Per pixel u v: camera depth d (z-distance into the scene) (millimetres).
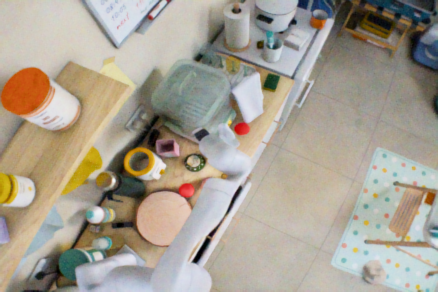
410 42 2207
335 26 2319
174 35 1019
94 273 742
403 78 2098
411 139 1931
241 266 1774
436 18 2040
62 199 889
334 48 2243
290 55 1286
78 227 1077
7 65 485
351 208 1823
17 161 561
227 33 1218
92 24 637
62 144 562
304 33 1264
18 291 851
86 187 999
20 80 467
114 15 674
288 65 1269
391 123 1987
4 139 565
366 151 1940
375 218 1780
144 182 1153
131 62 873
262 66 1290
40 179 542
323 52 2239
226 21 1135
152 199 1102
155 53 972
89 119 575
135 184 1026
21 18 458
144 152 1053
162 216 1077
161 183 1145
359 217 1795
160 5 786
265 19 1219
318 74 2176
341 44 2251
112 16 669
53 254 982
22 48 497
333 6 2400
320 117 2057
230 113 1140
